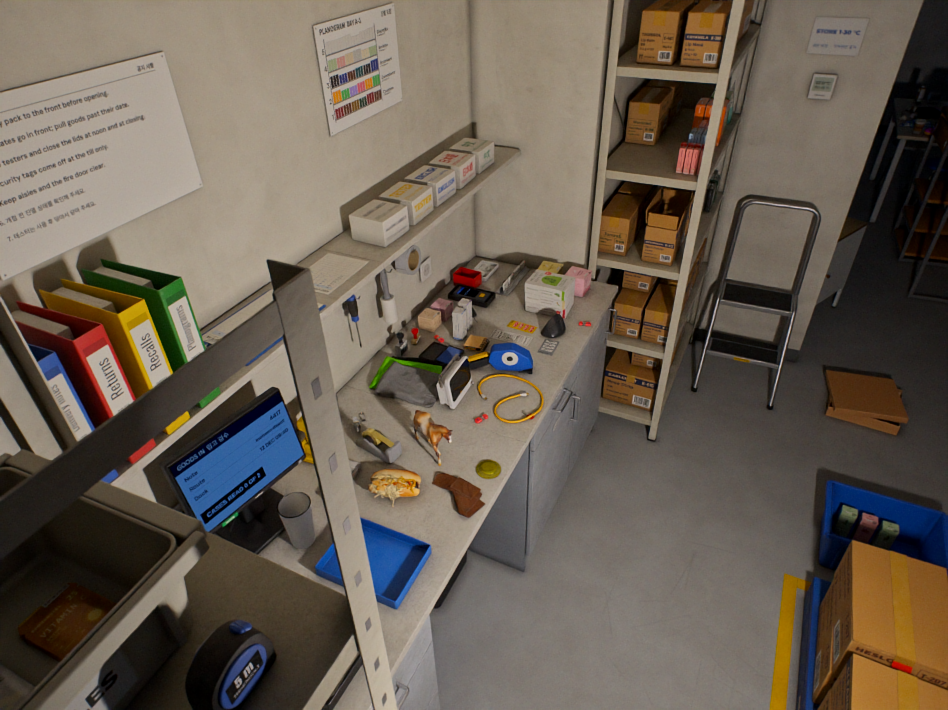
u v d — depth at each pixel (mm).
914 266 4716
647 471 3169
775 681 2335
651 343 3086
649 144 2878
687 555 2772
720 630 2496
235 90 1578
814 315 4238
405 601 1635
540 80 2540
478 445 2080
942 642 1886
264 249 1803
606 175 2666
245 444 1694
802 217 3375
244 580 664
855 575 2068
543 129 2644
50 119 1202
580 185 2705
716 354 3518
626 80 2786
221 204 1624
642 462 3218
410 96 2284
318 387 451
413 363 2399
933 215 4809
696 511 2962
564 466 2868
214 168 1577
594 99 2487
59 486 289
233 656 531
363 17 1939
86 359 1131
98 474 306
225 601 645
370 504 1894
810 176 3253
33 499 279
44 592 654
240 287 1755
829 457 3212
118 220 1374
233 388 1476
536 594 2640
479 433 2125
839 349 3931
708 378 3740
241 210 1690
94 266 1357
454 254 2930
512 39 2502
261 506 1853
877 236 5116
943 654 1857
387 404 2258
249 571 672
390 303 2348
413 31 2203
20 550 670
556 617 2556
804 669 2279
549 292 2614
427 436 1997
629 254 2917
